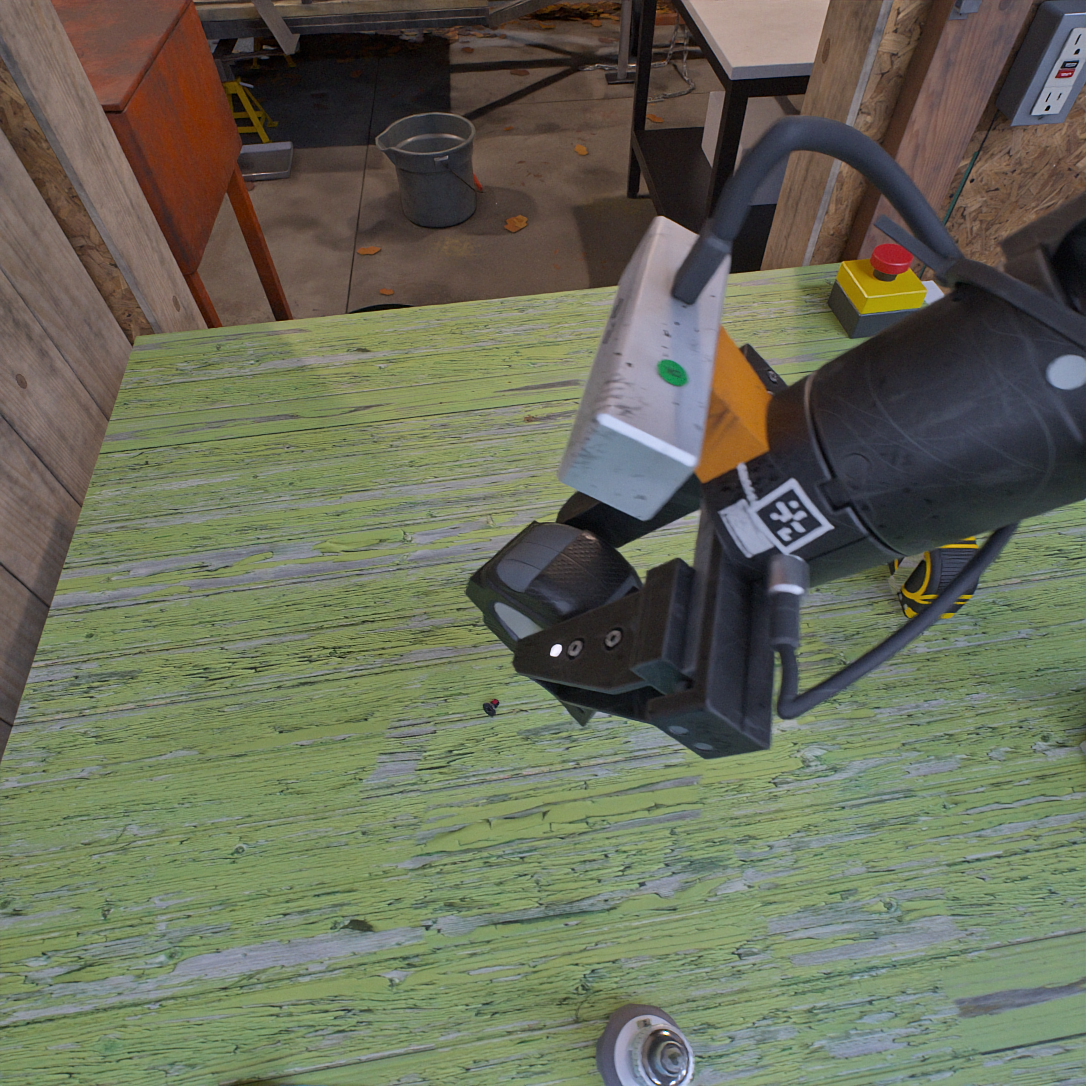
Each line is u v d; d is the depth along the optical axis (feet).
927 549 0.588
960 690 1.709
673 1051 0.881
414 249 7.664
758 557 0.634
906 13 2.539
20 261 2.469
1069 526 2.000
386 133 7.496
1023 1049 1.288
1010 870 1.468
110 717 1.709
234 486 2.152
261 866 1.500
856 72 2.716
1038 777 1.581
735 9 5.069
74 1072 1.294
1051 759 1.605
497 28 11.583
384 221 8.024
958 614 1.836
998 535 0.592
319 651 1.806
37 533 2.481
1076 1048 1.287
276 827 1.548
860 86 2.724
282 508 2.096
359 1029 1.325
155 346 2.569
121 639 1.838
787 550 0.615
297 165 8.869
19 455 2.413
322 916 1.441
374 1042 1.313
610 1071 1.156
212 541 2.026
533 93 10.031
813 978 1.360
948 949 1.385
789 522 0.599
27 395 2.468
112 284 3.109
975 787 1.571
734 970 1.371
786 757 1.619
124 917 1.447
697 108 9.636
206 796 1.591
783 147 0.487
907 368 0.522
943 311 0.521
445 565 1.960
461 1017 1.333
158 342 2.583
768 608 0.661
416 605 1.884
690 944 1.398
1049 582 1.889
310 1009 1.346
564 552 0.871
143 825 1.555
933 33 2.527
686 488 0.847
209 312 4.279
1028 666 1.744
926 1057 1.284
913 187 0.596
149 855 1.518
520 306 2.673
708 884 1.463
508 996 1.352
